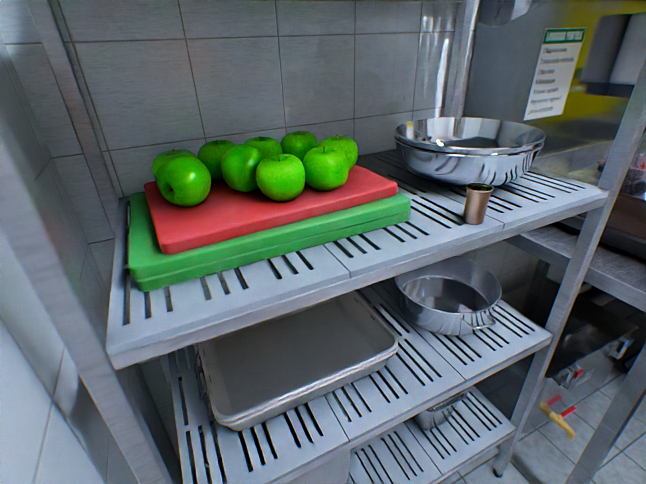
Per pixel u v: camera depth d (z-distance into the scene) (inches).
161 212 21.38
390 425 28.79
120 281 19.19
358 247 21.87
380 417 28.43
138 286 18.10
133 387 33.84
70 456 17.53
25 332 16.36
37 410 15.61
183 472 25.25
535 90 47.30
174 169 20.18
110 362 15.32
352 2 32.38
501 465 47.68
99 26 25.42
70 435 18.13
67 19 24.52
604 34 48.60
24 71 24.70
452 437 42.56
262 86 32.09
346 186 24.18
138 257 18.31
